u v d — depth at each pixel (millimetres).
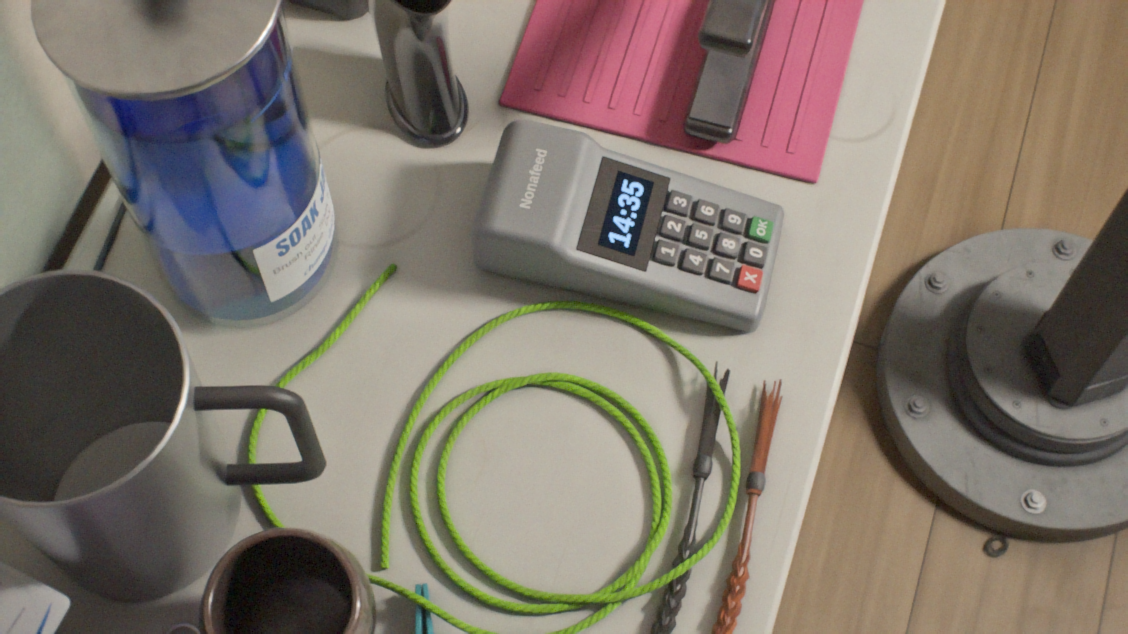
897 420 1698
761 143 956
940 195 1872
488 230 874
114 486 681
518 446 873
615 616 831
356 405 883
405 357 896
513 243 875
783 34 991
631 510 857
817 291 916
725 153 953
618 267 882
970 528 1691
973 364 1654
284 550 797
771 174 951
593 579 840
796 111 966
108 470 861
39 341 767
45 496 840
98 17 695
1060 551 1680
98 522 706
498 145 909
